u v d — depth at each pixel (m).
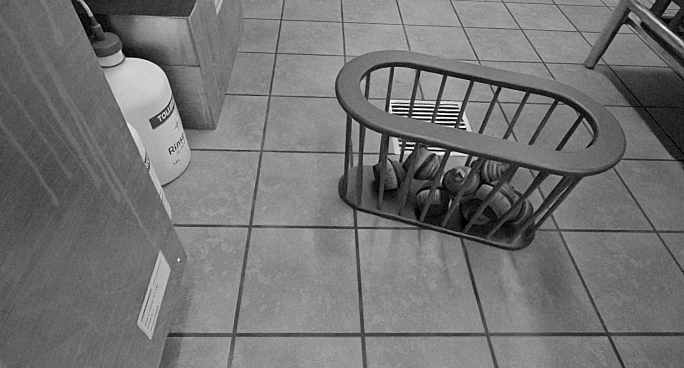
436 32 1.269
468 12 1.376
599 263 0.724
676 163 0.914
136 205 0.369
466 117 0.988
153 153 0.725
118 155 0.333
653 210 0.816
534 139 0.692
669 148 0.949
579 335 0.632
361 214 0.770
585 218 0.792
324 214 0.765
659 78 1.155
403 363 0.590
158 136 0.710
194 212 0.753
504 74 0.649
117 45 0.624
